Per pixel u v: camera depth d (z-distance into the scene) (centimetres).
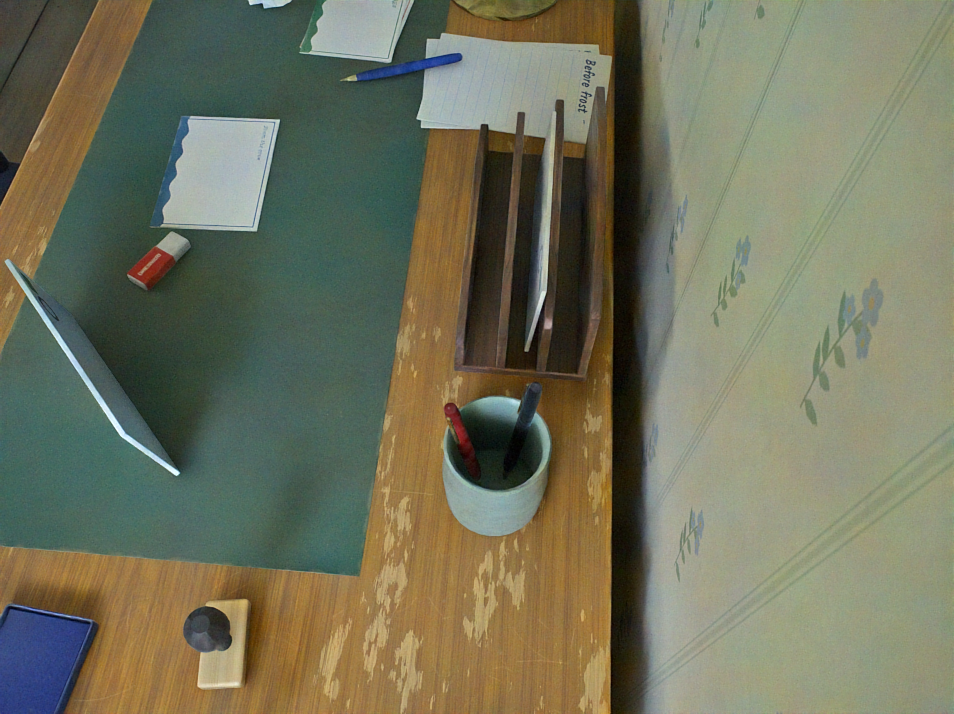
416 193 86.0
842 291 34.4
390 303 79.2
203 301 78.7
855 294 33.1
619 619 83.4
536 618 65.2
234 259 81.2
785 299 41.4
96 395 62.5
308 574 66.4
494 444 70.9
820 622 33.9
